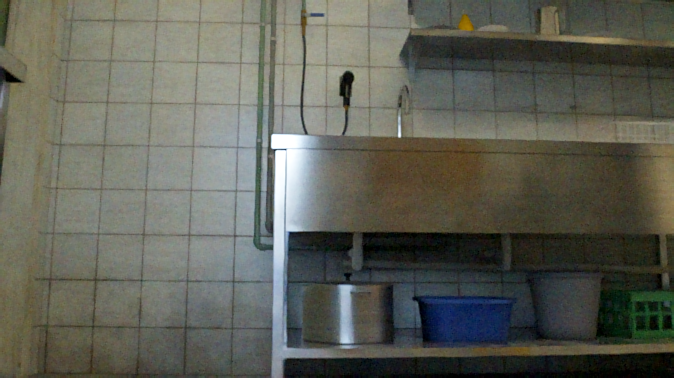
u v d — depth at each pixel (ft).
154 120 8.130
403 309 7.945
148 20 8.350
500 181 6.117
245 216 8.004
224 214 7.990
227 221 7.978
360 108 8.344
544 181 6.148
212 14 8.424
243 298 7.833
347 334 6.150
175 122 8.144
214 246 7.915
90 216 7.870
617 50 8.125
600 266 7.983
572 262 8.194
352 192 5.999
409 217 5.997
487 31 7.595
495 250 7.343
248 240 7.957
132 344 7.648
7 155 7.341
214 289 7.827
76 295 7.697
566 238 8.242
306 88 8.339
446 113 8.414
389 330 6.430
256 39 8.406
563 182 6.160
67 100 8.095
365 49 8.487
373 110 8.352
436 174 6.085
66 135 8.019
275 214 5.967
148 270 7.810
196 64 8.292
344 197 5.986
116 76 8.192
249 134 8.184
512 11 8.733
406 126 8.346
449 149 6.115
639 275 8.227
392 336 6.520
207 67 8.296
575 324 6.447
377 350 5.822
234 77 8.298
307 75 8.370
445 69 8.518
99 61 8.211
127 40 8.284
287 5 8.517
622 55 8.309
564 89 8.592
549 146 6.191
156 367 7.622
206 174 8.059
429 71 8.497
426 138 6.117
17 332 7.016
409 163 6.084
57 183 7.909
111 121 8.089
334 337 6.169
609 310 6.988
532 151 6.170
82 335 7.623
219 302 7.805
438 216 6.017
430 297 7.245
